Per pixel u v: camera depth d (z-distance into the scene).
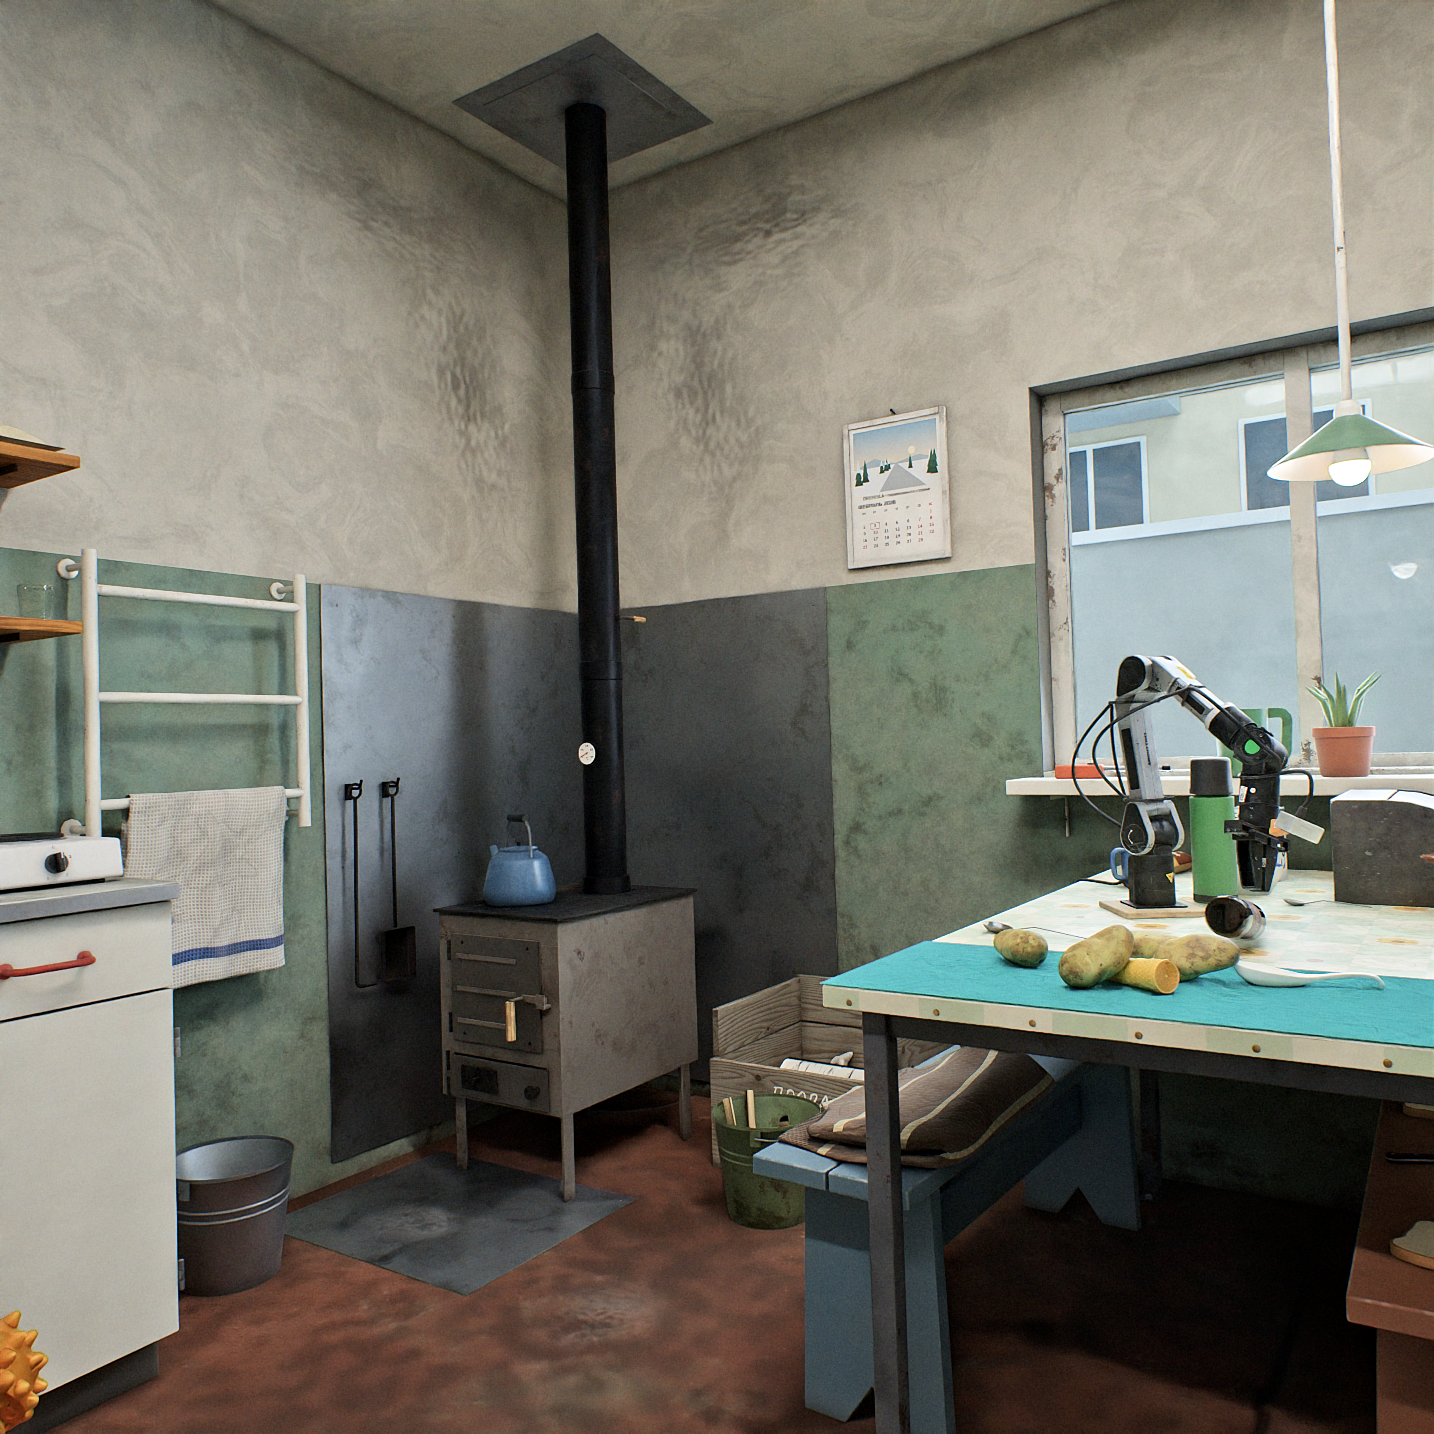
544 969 2.732
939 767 3.063
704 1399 1.876
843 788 3.222
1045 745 2.935
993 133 2.989
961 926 3.027
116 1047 1.895
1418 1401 1.338
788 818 3.313
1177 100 2.737
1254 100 2.643
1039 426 2.998
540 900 2.931
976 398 3.011
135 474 2.521
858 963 3.193
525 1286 2.289
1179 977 1.440
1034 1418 1.797
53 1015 1.814
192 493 2.631
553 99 3.159
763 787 3.361
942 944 1.758
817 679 3.263
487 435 3.427
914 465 3.094
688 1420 1.820
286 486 2.840
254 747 2.738
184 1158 2.437
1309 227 2.579
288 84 2.892
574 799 3.679
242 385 2.749
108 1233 1.872
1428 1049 1.129
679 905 3.120
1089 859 2.843
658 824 3.572
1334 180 1.970
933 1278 1.712
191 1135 2.568
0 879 1.841
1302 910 1.982
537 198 3.655
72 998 1.840
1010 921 1.959
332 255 2.983
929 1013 1.419
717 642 3.453
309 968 2.840
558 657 3.642
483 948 2.833
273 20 2.789
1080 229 2.863
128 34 2.548
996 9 2.831
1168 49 2.749
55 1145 1.809
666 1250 2.431
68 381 2.408
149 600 2.536
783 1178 1.734
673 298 3.558
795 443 3.314
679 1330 2.099
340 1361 2.028
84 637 2.325
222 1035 2.640
